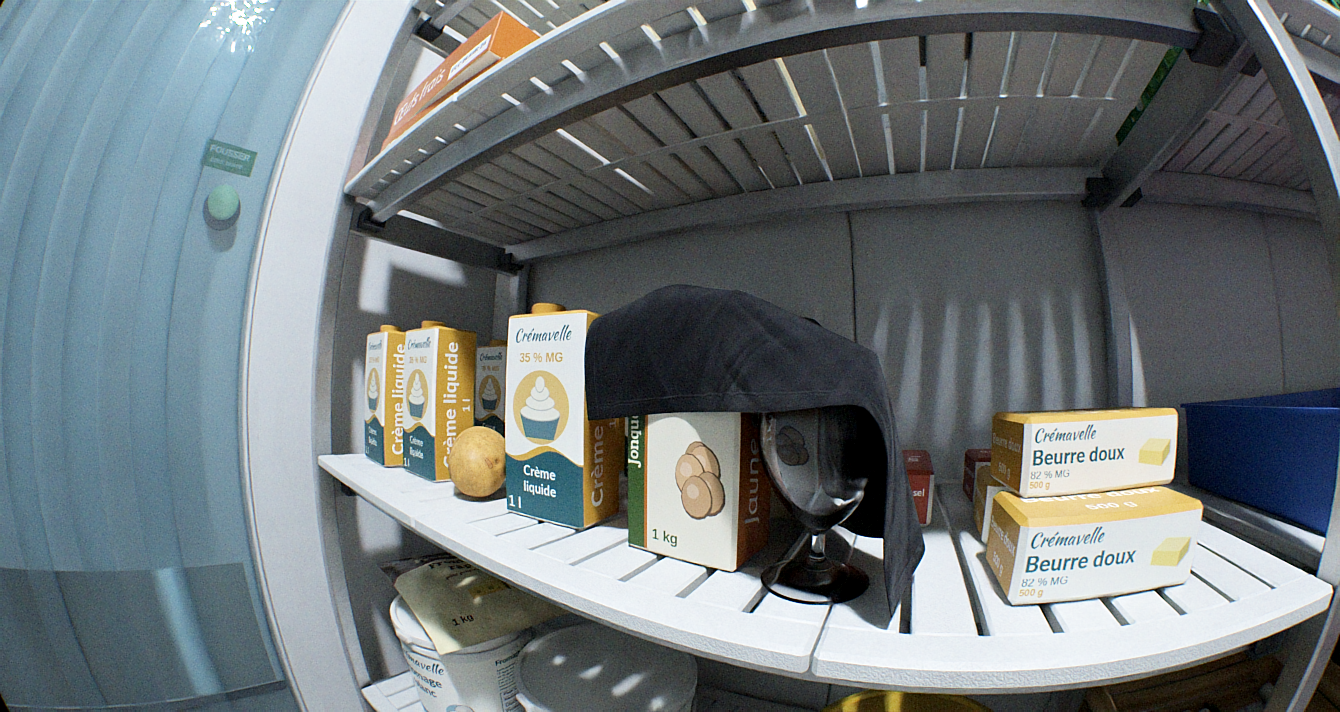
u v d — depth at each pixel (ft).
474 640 1.330
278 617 1.418
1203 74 0.406
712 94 1.236
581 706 1.152
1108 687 0.985
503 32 1.301
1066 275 1.480
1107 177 1.156
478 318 3.046
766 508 0.997
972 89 1.017
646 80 0.988
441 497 1.288
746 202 1.944
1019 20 0.579
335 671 1.628
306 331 1.858
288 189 1.677
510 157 1.596
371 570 2.072
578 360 1.137
